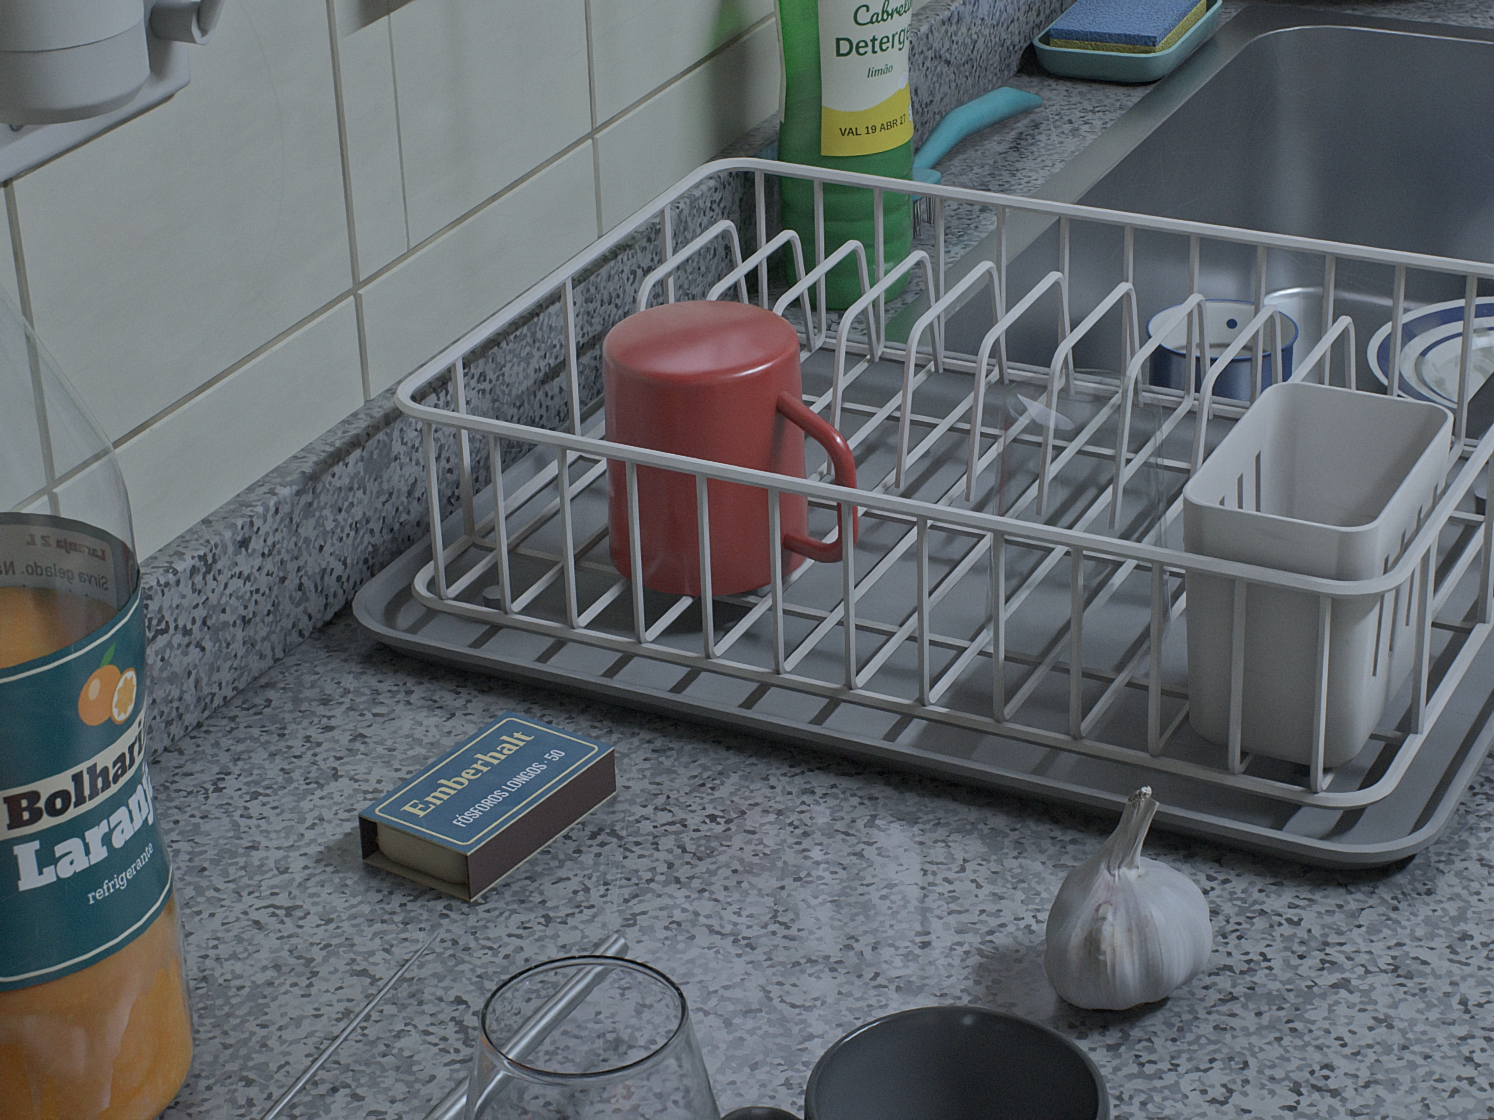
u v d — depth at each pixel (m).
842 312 1.600
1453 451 1.382
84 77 1.002
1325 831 1.160
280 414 1.293
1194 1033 1.059
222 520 1.255
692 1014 1.075
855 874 1.148
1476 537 1.311
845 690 1.219
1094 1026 1.064
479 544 1.342
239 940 1.122
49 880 0.967
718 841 1.169
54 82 0.999
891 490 1.411
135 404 1.205
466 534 1.342
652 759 1.222
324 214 1.296
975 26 1.839
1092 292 1.763
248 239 1.252
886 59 1.549
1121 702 1.244
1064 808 1.183
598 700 1.259
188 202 1.212
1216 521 1.123
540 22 1.425
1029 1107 0.926
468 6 1.368
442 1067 1.053
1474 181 1.964
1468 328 1.362
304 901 1.142
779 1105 1.030
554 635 1.270
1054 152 1.793
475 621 1.317
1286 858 1.144
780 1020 1.071
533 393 1.445
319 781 1.214
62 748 0.950
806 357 1.493
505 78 1.406
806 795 1.196
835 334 1.531
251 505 1.266
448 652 1.271
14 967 0.970
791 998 1.082
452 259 1.392
